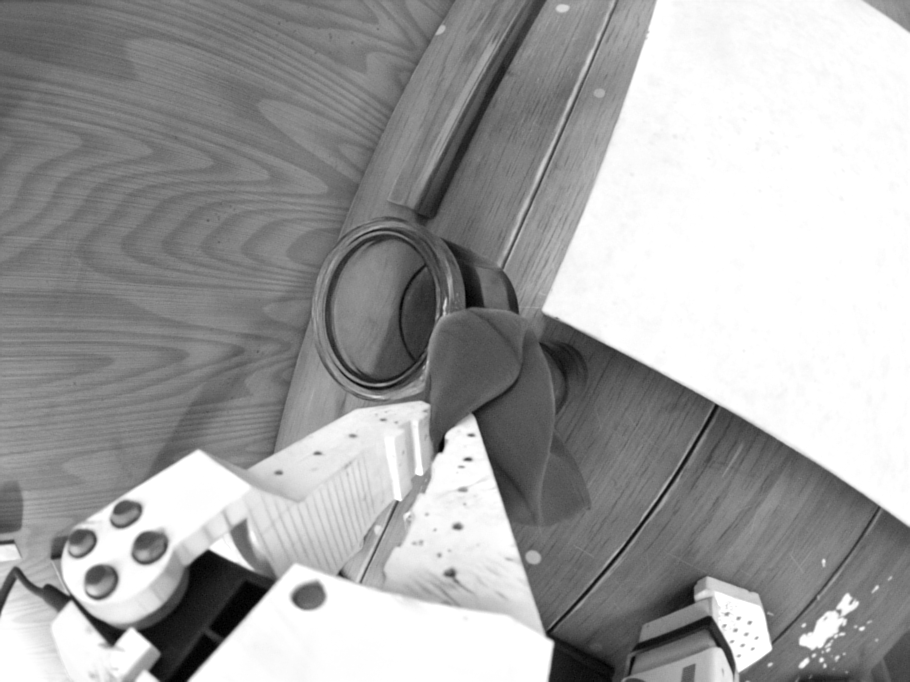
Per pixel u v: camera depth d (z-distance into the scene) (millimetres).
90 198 147
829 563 135
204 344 272
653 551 203
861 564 118
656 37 139
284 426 372
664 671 115
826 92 94
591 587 227
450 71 274
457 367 87
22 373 137
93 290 174
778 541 160
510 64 246
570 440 233
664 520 201
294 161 263
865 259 97
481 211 262
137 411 236
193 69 159
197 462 54
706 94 131
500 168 255
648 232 152
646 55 143
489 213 260
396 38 263
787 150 114
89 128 124
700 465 192
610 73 210
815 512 148
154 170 177
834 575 131
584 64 220
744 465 178
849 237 101
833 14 71
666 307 149
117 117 136
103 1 77
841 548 132
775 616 150
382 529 312
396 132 300
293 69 216
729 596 160
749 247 129
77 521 197
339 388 330
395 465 87
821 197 107
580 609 224
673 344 148
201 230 228
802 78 100
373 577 317
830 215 106
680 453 199
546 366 105
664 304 150
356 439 83
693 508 193
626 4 196
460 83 258
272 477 67
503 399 105
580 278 168
